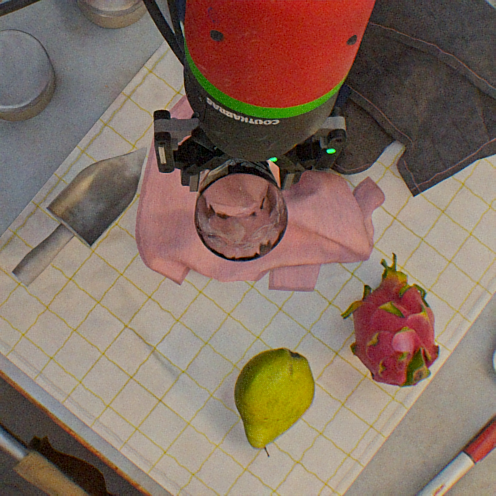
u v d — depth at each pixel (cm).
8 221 102.4
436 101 101.4
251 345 98.9
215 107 66.0
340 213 98.7
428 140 101.6
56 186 102.9
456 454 95.9
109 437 97.3
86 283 100.7
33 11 107.2
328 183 99.8
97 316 100.0
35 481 102.9
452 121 100.9
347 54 60.1
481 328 98.6
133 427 97.4
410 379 88.4
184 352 98.9
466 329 98.5
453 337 98.4
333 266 100.4
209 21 58.4
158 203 102.2
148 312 99.9
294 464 96.2
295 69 58.7
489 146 101.0
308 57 57.6
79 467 111.1
